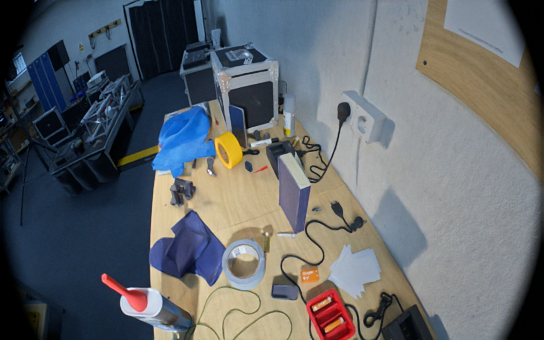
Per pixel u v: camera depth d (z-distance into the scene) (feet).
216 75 2.633
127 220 4.943
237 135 2.640
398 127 1.334
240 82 2.381
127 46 11.628
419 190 1.238
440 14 0.677
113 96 8.006
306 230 1.841
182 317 1.151
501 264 0.557
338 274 1.537
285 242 1.788
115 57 11.460
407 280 1.445
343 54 1.727
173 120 3.173
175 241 1.731
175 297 1.422
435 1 0.668
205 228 1.875
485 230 0.693
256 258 1.690
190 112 3.240
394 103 1.312
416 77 1.046
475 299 0.718
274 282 1.542
